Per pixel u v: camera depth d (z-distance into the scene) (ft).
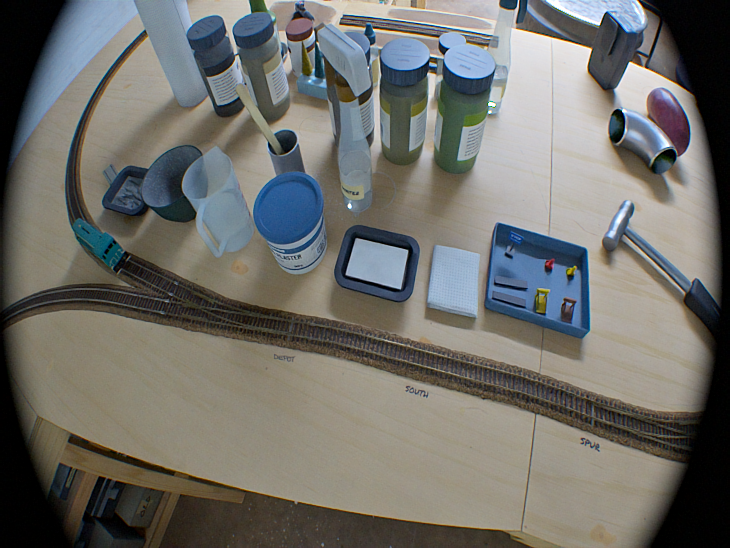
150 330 1.636
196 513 4.242
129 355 1.581
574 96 2.186
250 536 4.088
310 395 1.427
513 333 1.471
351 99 1.396
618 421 1.234
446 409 1.353
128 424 1.421
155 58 2.983
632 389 1.297
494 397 1.345
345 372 1.459
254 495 4.316
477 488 1.209
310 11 3.036
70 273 1.863
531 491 1.181
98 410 1.459
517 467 1.226
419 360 1.439
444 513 1.183
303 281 1.689
